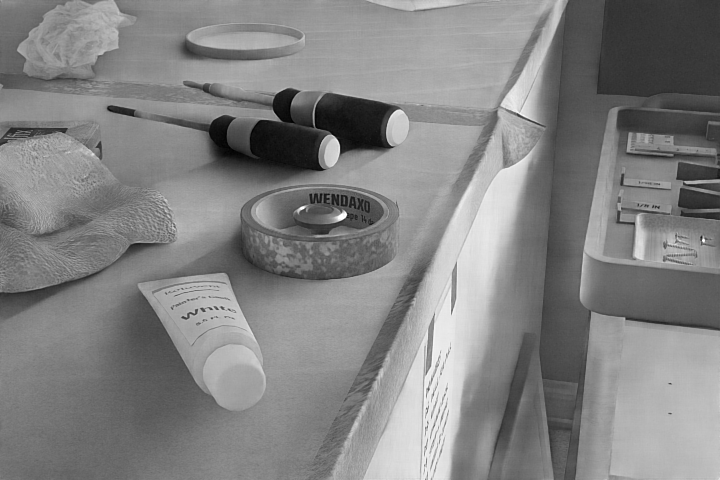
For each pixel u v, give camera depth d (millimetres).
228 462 483
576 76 1982
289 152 818
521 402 1593
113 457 486
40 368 556
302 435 503
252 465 481
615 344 1165
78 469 478
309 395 535
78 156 723
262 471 477
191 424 511
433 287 673
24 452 489
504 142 934
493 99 1000
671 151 1486
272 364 562
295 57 1136
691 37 1901
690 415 1422
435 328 871
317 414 519
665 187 1395
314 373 554
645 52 1934
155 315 610
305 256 647
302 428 508
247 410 522
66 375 550
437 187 795
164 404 526
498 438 1506
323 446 491
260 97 932
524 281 1675
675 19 1899
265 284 647
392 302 624
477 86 1040
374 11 1345
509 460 1470
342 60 1126
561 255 2111
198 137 895
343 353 572
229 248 694
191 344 532
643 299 1122
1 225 660
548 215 2053
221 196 776
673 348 1584
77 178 719
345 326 600
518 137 949
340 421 507
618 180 1421
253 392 509
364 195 712
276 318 608
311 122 891
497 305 1325
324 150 808
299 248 646
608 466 1231
